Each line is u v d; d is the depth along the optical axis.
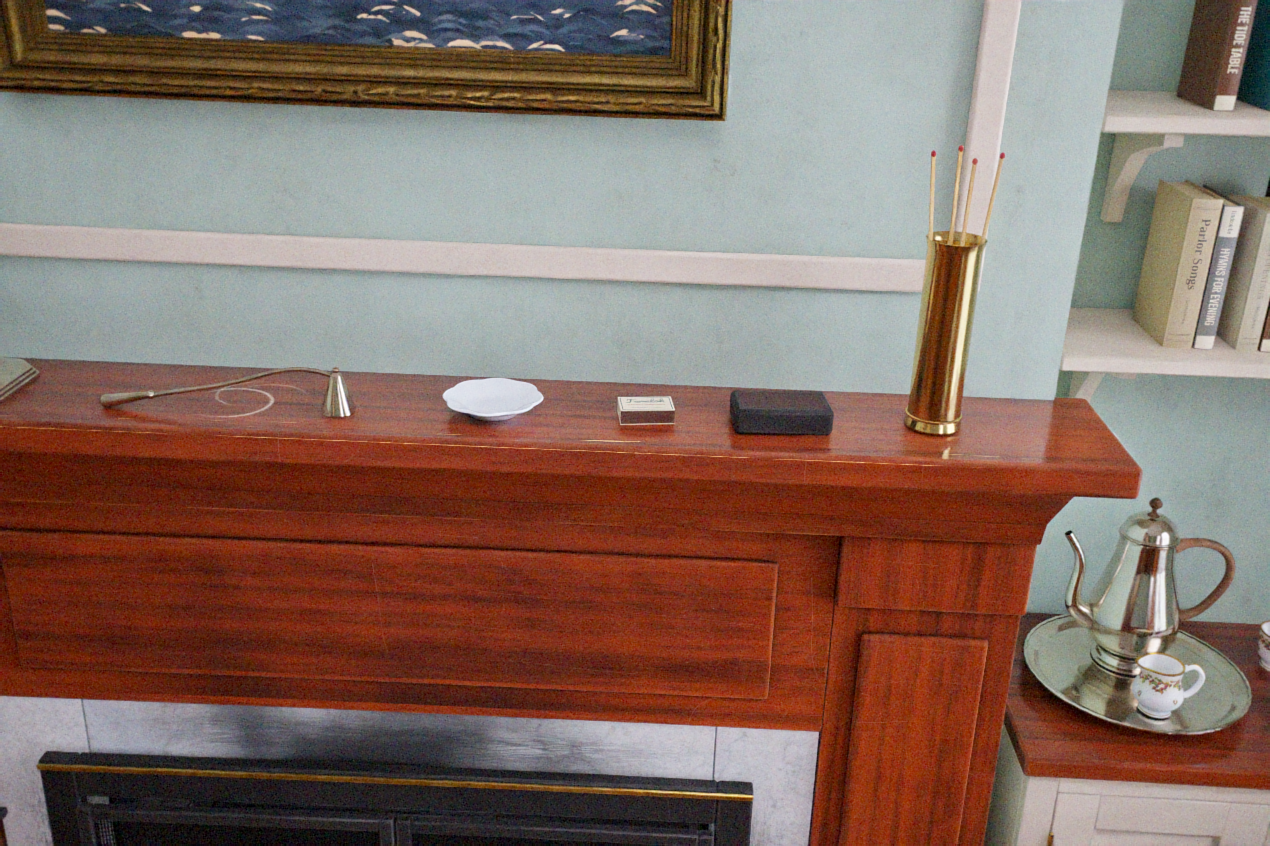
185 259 1.357
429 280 1.368
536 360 1.399
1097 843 1.715
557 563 1.472
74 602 1.517
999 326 1.364
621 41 1.251
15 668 1.569
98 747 1.621
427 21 1.251
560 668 1.528
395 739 1.599
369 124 1.306
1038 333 1.365
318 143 1.316
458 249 1.341
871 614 1.494
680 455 1.240
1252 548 1.930
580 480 1.335
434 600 1.498
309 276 1.372
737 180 1.314
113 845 1.623
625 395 1.369
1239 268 1.632
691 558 1.468
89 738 1.616
